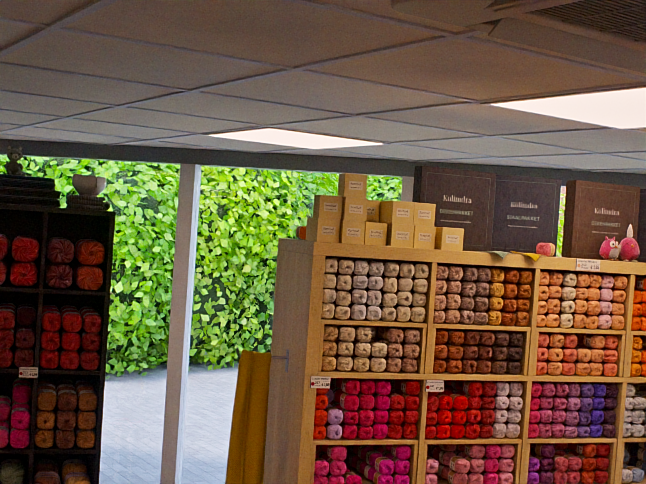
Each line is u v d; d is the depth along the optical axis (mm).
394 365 2788
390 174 5047
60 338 3443
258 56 2272
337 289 2755
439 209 2948
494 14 1487
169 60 2411
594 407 3011
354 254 2722
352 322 2735
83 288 3336
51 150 5393
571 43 1627
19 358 3260
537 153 4162
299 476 2696
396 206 2786
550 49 1625
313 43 2069
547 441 2949
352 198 2744
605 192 3110
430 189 2934
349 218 2743
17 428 3272
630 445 3262
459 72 2299
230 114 3503
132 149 5305
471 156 4540
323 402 2727
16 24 2066
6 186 3287
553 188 3071
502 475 2914
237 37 2059
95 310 3495
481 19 1527
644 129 3096
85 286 3320
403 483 2809
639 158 4052
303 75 2508
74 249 3582
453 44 1975
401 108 3020
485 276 2869
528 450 2929
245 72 2522
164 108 3452
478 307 2867
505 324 2896
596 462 3027
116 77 2763
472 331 2869
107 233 3409
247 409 2808
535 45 1604
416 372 2833
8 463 3493
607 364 3018
